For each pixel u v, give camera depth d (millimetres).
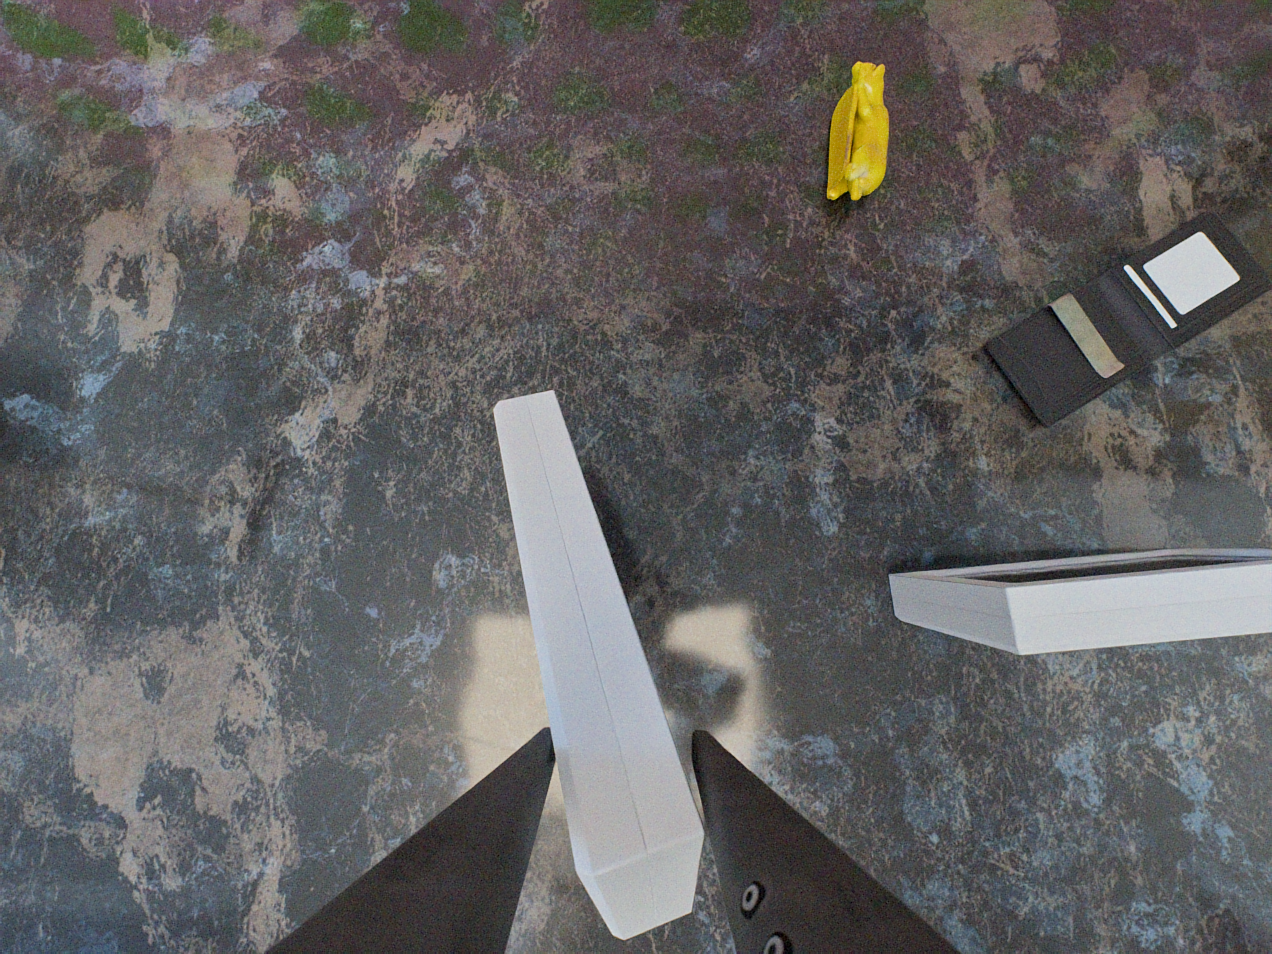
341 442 322
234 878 287
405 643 304
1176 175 338
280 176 351
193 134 357
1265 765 286
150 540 316
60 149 357
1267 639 295
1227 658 294
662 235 339
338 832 289
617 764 112
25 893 288
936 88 351
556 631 136
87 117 360
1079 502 308
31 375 333
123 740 299
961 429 316
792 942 61
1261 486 308
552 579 149
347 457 321
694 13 363
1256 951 272
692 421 320
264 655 304
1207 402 316
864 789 288
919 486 312
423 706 298
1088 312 321
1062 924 276
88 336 336
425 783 292
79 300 340
